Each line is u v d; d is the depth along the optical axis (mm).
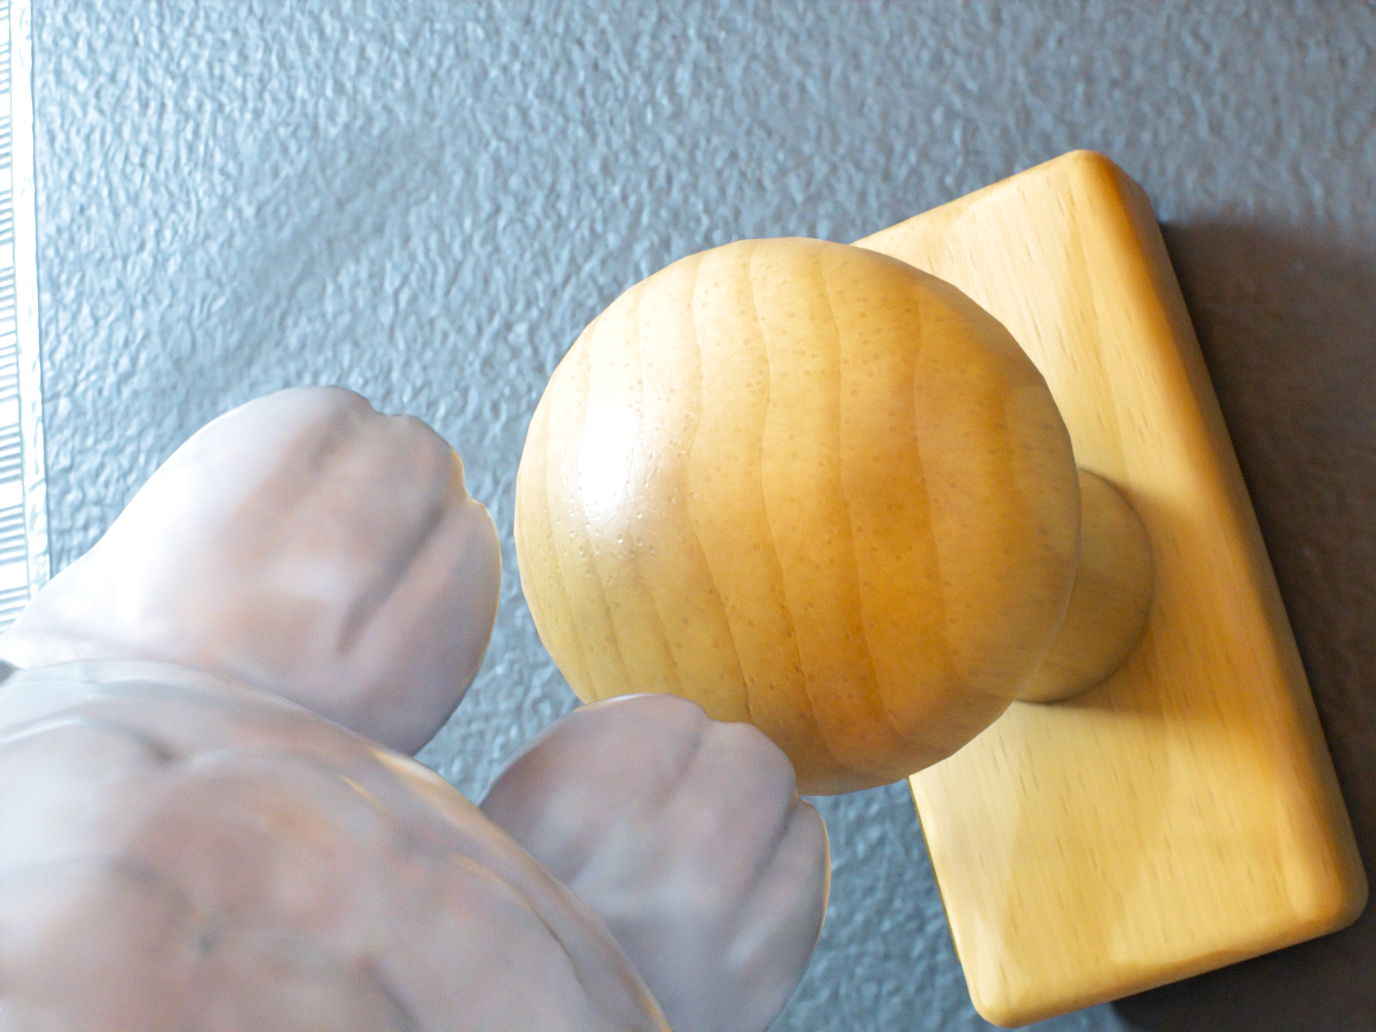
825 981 197
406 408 222
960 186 200
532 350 217
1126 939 169
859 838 197
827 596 121
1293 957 180
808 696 123
